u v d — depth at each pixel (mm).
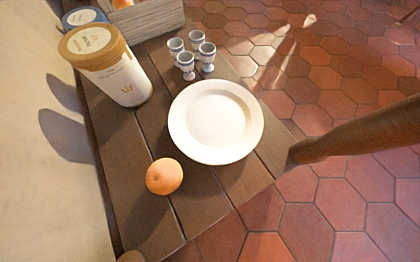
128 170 295
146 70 412
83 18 298
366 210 396
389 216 388
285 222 383
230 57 651
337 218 386
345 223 382
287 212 393
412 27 732
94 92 380
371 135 154
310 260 350
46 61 349
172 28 477
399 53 654
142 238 247
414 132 124
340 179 428
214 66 417
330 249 359
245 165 298
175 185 233
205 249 360
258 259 351
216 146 290
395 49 664
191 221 257
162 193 226
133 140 322
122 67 261
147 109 357
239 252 359
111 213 298
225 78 398
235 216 390
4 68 239
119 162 302
